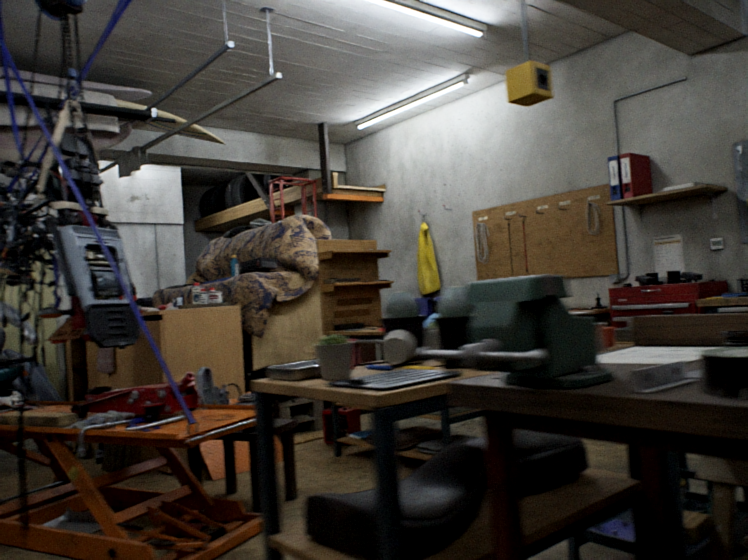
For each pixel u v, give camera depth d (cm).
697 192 420.0
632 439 88.1
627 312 424.9
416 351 168.4
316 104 586.4
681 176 440.7
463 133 597.1
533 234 537.3
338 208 734.4
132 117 451.8
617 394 84.8
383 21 421.2
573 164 506.7
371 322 450.8
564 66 510.1
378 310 455.7
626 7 351.7
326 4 391.7
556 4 414.1
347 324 429.1
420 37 451.4
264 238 542.2
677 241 444.3
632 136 467.5
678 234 443.6
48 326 651.6
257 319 466.0
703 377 81.0
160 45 434.3
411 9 396.9
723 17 383.5
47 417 284.0
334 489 346.9
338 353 137.2
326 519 133.1
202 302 460.8
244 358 531.4
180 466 314.0
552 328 93.2
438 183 624.9
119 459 420.5
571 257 509.4
